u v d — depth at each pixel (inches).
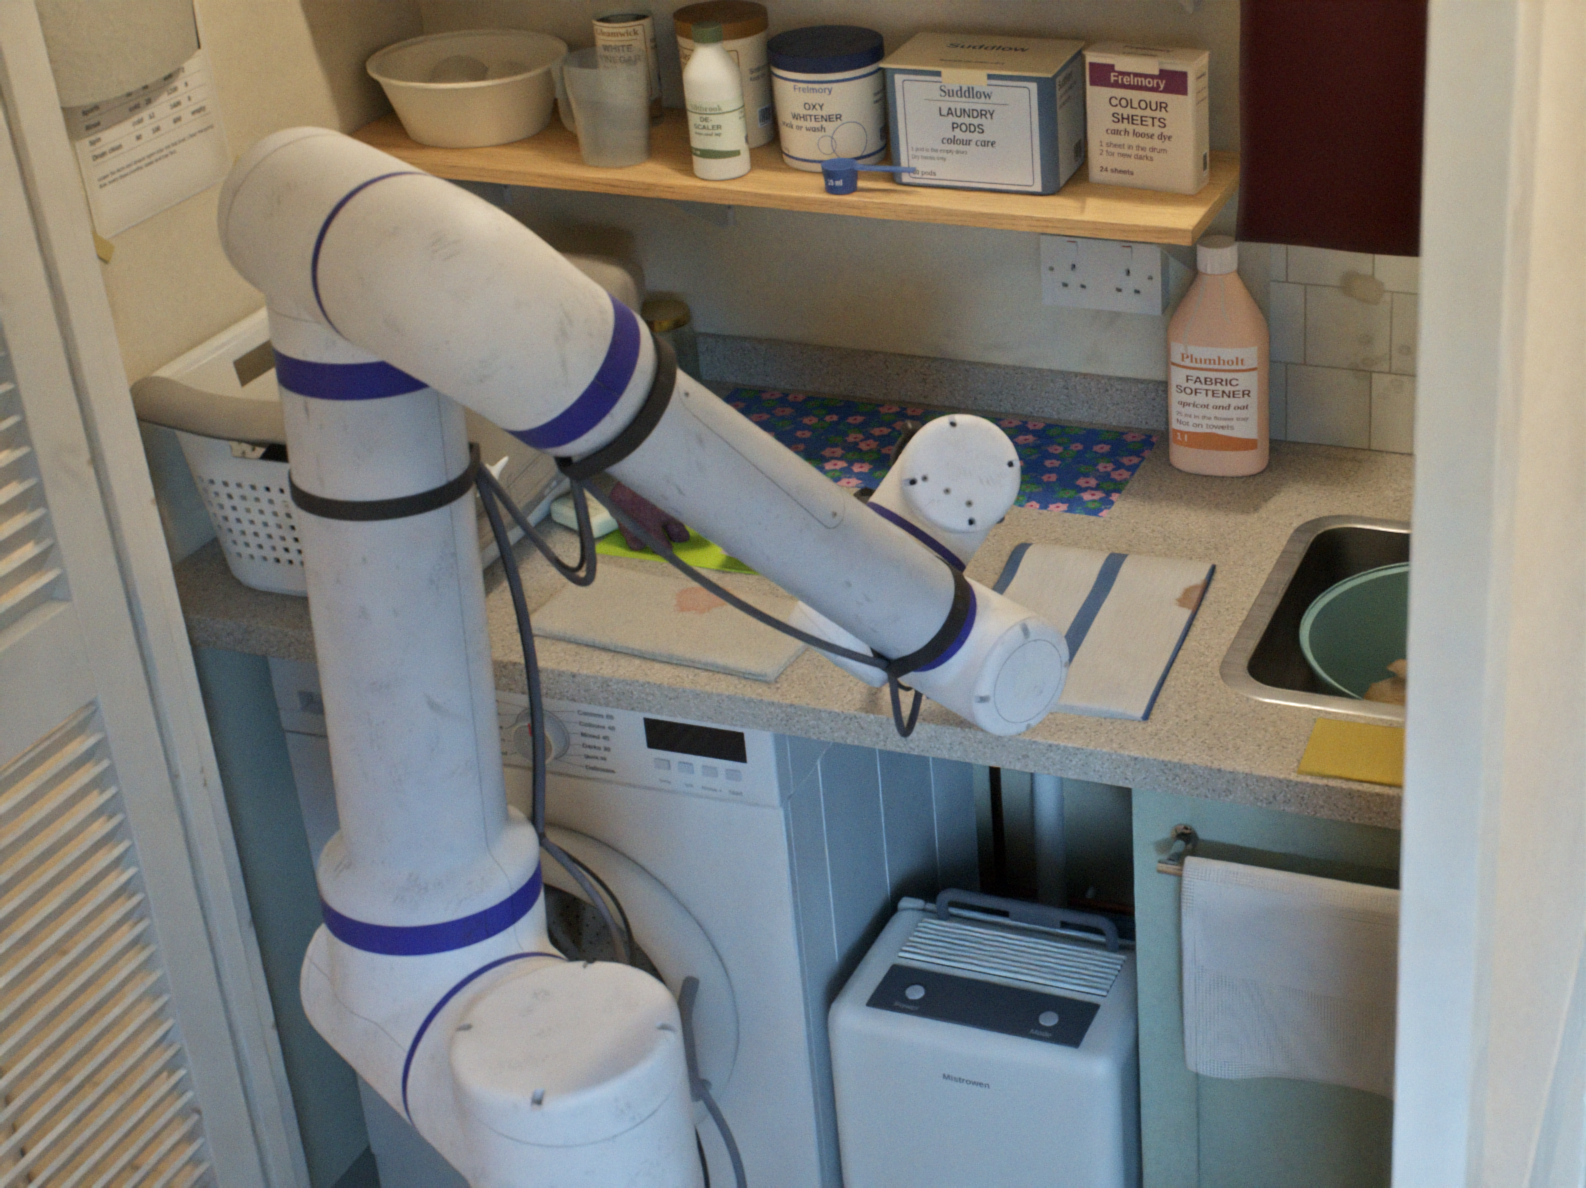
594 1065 65.07
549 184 105.79
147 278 99.49
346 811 68.35
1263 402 106.60
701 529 66.11
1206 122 100.60
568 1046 65.80
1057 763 88.93
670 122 111.42
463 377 58.54
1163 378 111.92
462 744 67.62
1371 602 101.01
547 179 105.70
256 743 109.88
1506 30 35.29
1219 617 96.56
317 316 60.77
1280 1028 89.01
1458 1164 45.00
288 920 113.84
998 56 100.95
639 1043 65.82
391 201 58.63
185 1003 94.19
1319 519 103.83
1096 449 110.82
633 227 117.22
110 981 90.42
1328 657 99.25
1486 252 36.89
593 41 113.33
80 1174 90.00
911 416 114.60
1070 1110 98.15
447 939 68.69
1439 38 35.64
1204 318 104.70
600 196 117.02
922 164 101.95
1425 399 38.29
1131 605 97.18
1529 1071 57.32
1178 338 105.50
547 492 101.99
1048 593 98.20
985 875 128.55
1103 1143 98.46
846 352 115.94
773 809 97.78
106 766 88.42
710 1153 107.80
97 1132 91.15
